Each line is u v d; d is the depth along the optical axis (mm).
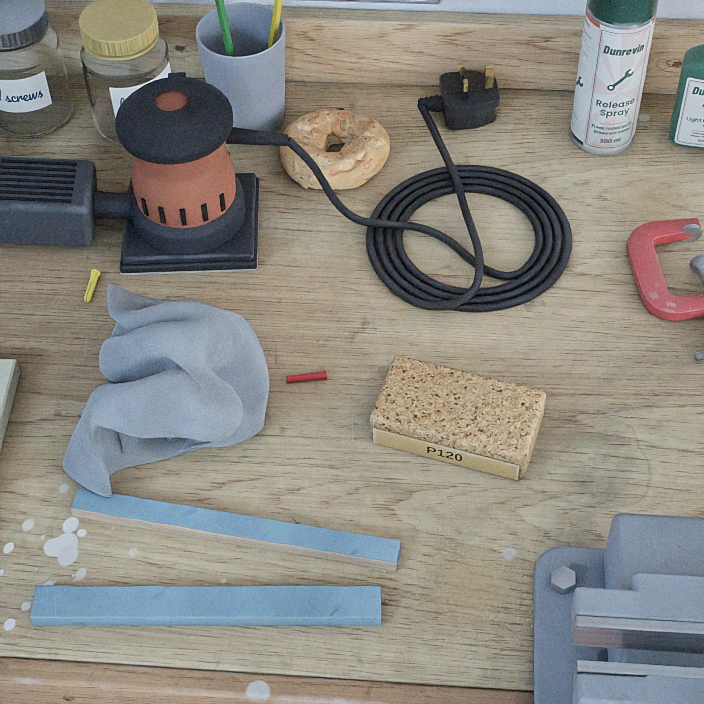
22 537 962
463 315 1080
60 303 1098
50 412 1030
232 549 952
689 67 1127
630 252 1103
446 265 1113
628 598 780
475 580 932
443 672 890
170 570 943
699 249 1117
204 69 1173
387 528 959
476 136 1209
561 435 1005
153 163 1039
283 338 1070
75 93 1259
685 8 1189
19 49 1153
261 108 1186
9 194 1090
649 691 744
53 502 980
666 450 994
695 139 1178
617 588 842
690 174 1172
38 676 896
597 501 969
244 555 949
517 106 1232
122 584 937
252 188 1151
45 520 971
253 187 1152
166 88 1051
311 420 1019
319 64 1243
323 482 985
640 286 1081
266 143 1070
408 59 1230
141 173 1069
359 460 996
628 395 1026
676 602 777
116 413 928
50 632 915
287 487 983
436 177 1168
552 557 925
